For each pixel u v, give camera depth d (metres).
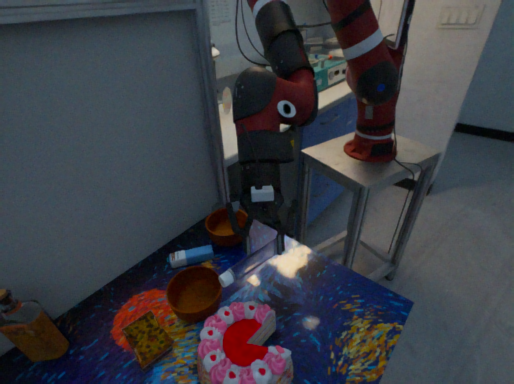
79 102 0.517
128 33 0.539
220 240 0.740
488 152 2.724
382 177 0.992
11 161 0.471
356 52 0.754
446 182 2.345
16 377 0.532
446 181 2.357
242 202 0.520
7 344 0.570
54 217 0.553
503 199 2.122
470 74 1.701
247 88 0.493
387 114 1.017
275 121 0.506
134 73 0.574
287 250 0.762
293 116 0.560
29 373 0.537
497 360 1.218
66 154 0.531
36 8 0.412
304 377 0.506
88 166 0.569
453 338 1.305
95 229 0.628
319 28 2.167
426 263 1.668
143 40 0.565
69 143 0.528
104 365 0.542
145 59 0.581
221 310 0.535
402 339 1.313
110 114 0.566
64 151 0.526
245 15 1.608
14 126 0.458
